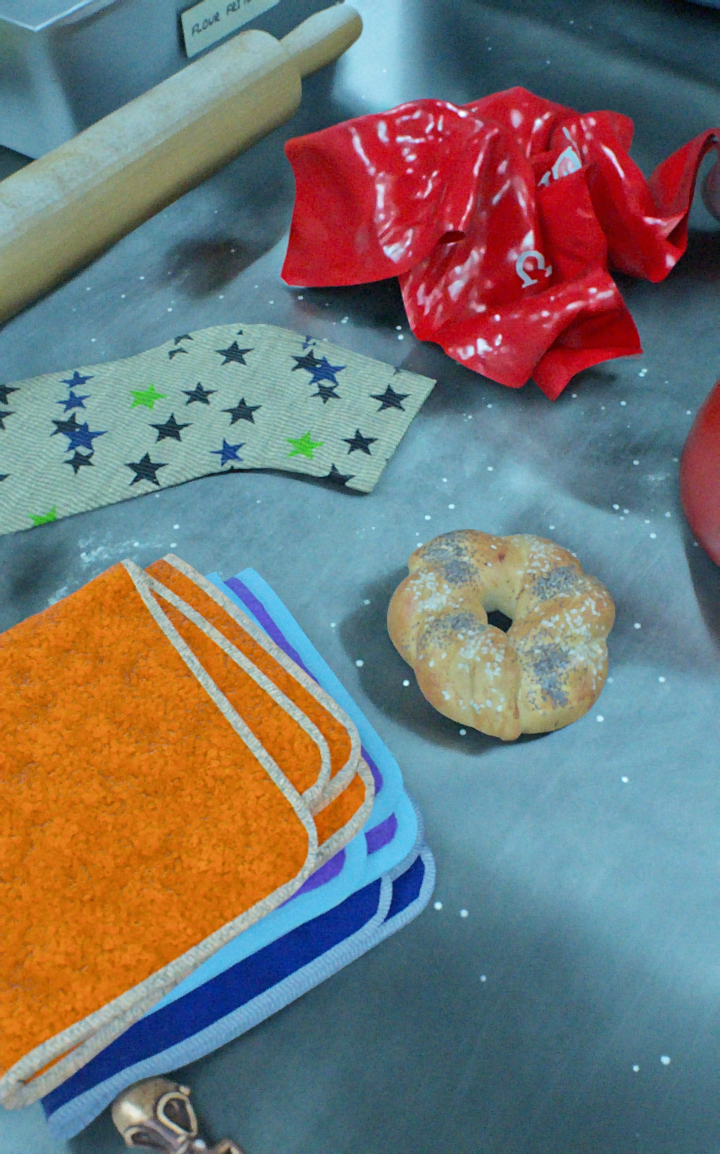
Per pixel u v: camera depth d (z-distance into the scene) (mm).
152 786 370
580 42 763
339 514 492
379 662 442
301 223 595
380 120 541
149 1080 335
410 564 451
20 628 411
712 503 437
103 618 413
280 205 647
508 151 539
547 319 506
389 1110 337
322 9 781
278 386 538
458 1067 344
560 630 416
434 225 527
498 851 389
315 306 587
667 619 451
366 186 546
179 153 592
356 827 371
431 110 553
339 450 509
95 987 328
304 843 357
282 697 395
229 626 421
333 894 365
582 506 492
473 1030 351
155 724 385
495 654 408
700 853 387
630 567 469
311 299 590
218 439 516
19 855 355
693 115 699
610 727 420
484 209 558
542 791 404
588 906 376
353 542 482
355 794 379
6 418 529
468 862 387
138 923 340
